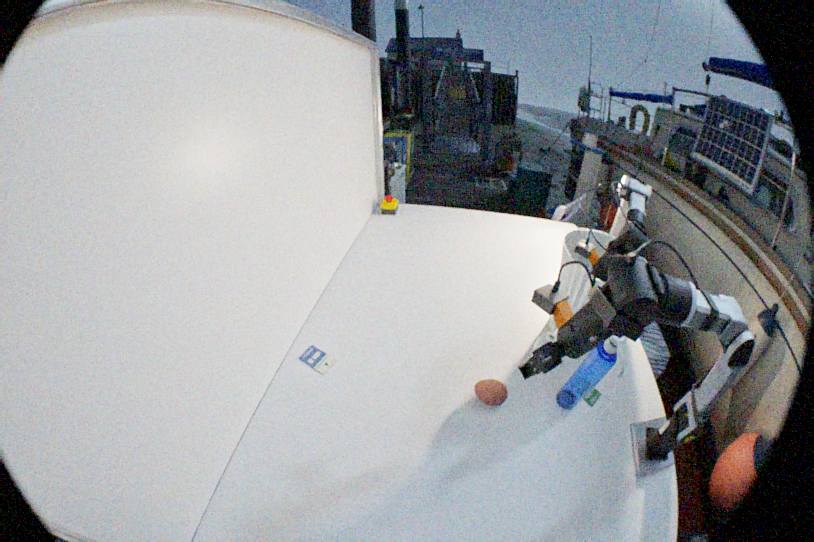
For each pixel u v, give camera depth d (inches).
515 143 155.71
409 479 15.65
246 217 18.23
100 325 7.40
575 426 16.86
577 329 10.99
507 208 126.60
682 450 29.45
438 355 25.20
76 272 6.14
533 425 17.97
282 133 20.59
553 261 36.80
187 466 11.42
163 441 10.09
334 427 19.42
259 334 21.06
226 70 12.54
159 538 6.12
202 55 10.21
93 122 5.52
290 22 16.59
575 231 24.05
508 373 22.70
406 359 25.04
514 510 12.29
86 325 6.58
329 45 24.16
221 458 14.99
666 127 48.61
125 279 9.00
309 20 17.43
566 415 17.97
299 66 20.20
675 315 6.89
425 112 189.25
